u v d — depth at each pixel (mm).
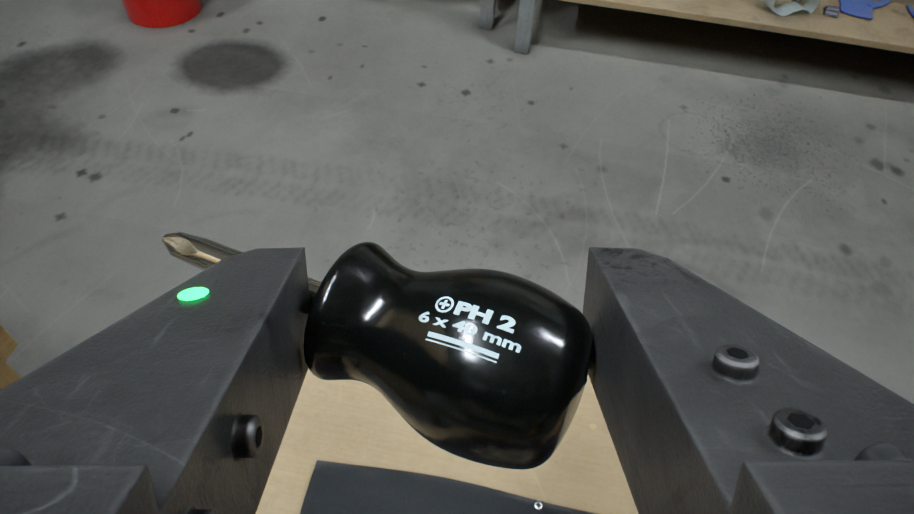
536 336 110
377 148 1420
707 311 104
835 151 1491
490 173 1381
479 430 109
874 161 1473
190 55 1637
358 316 120
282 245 1217
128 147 1386
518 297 115
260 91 1544
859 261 1257
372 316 120
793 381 86
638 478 95
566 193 1350
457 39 1745
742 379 85
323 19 1785
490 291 115
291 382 117
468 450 114
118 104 1487
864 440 74
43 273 1146
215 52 1651
